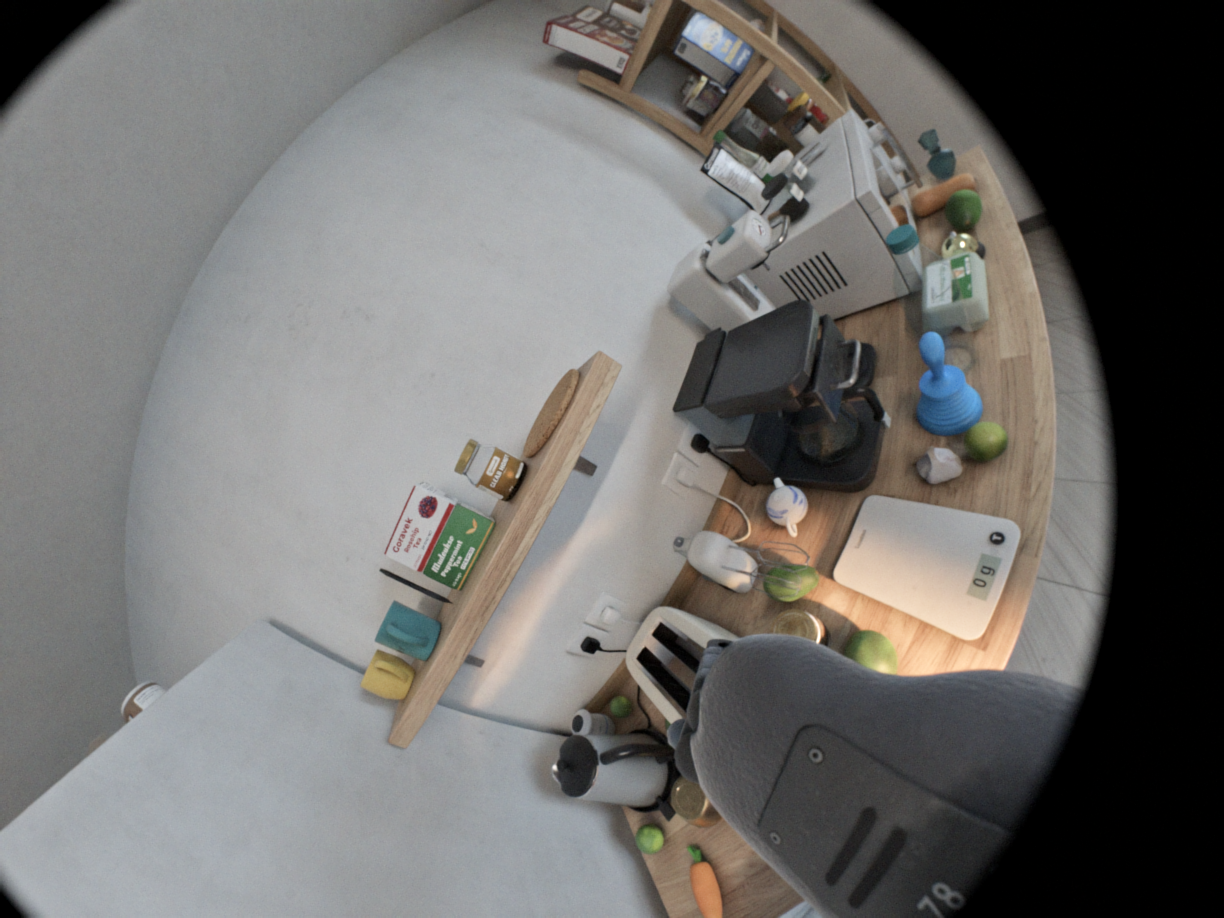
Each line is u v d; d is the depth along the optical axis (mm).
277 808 205
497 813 340
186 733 211
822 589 282
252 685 354
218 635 534
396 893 168
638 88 360
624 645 603
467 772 409
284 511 505
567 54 325
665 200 446
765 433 405
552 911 182
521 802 376
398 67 317
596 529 552
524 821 336
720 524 554
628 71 275
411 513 406
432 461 512
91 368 262
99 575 396
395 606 419
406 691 422
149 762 145
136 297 289
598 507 546
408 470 512
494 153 409
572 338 494
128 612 504
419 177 412
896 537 184
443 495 425
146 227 222
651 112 356
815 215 211
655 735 421
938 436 144
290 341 455
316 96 285
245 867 119
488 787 390
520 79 353
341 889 148
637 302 488
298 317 448
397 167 402
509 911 176
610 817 375
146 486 463
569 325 490
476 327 481
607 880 237
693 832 237
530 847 287
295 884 130
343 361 472
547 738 575
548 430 344
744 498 519
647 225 458
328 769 300
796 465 377
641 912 176
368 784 309
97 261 175
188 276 378
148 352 382
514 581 556
